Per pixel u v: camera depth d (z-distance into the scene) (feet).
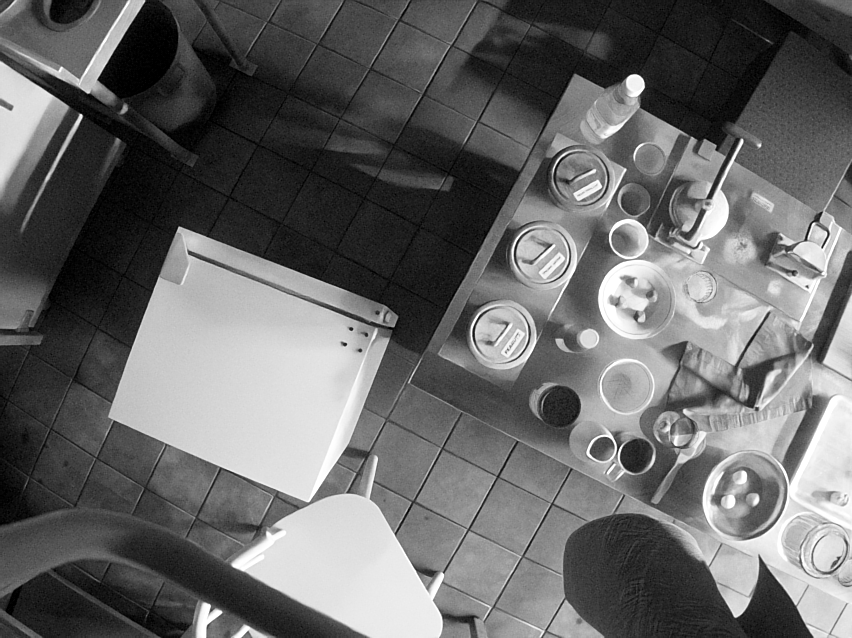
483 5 7.745
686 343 4.901
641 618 2.286
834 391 4.889
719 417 4.878
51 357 7.630
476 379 4.896
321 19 7.742
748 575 7.540
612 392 4.809
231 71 7.725
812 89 6.660
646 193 4.875
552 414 4.473
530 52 7.726
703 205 4.690
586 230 4.647
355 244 7.659
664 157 4.877
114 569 7.555
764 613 2.281
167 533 0.889
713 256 4.893
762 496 4.853
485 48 7.728
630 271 4.877
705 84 7.711
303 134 7.696
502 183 7.678
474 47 7.728
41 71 6.121
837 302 4.909
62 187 6.288
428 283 7.645
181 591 7.545
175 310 4.833
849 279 4.914
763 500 4.841
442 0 7.742
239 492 7.582
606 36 7.730
